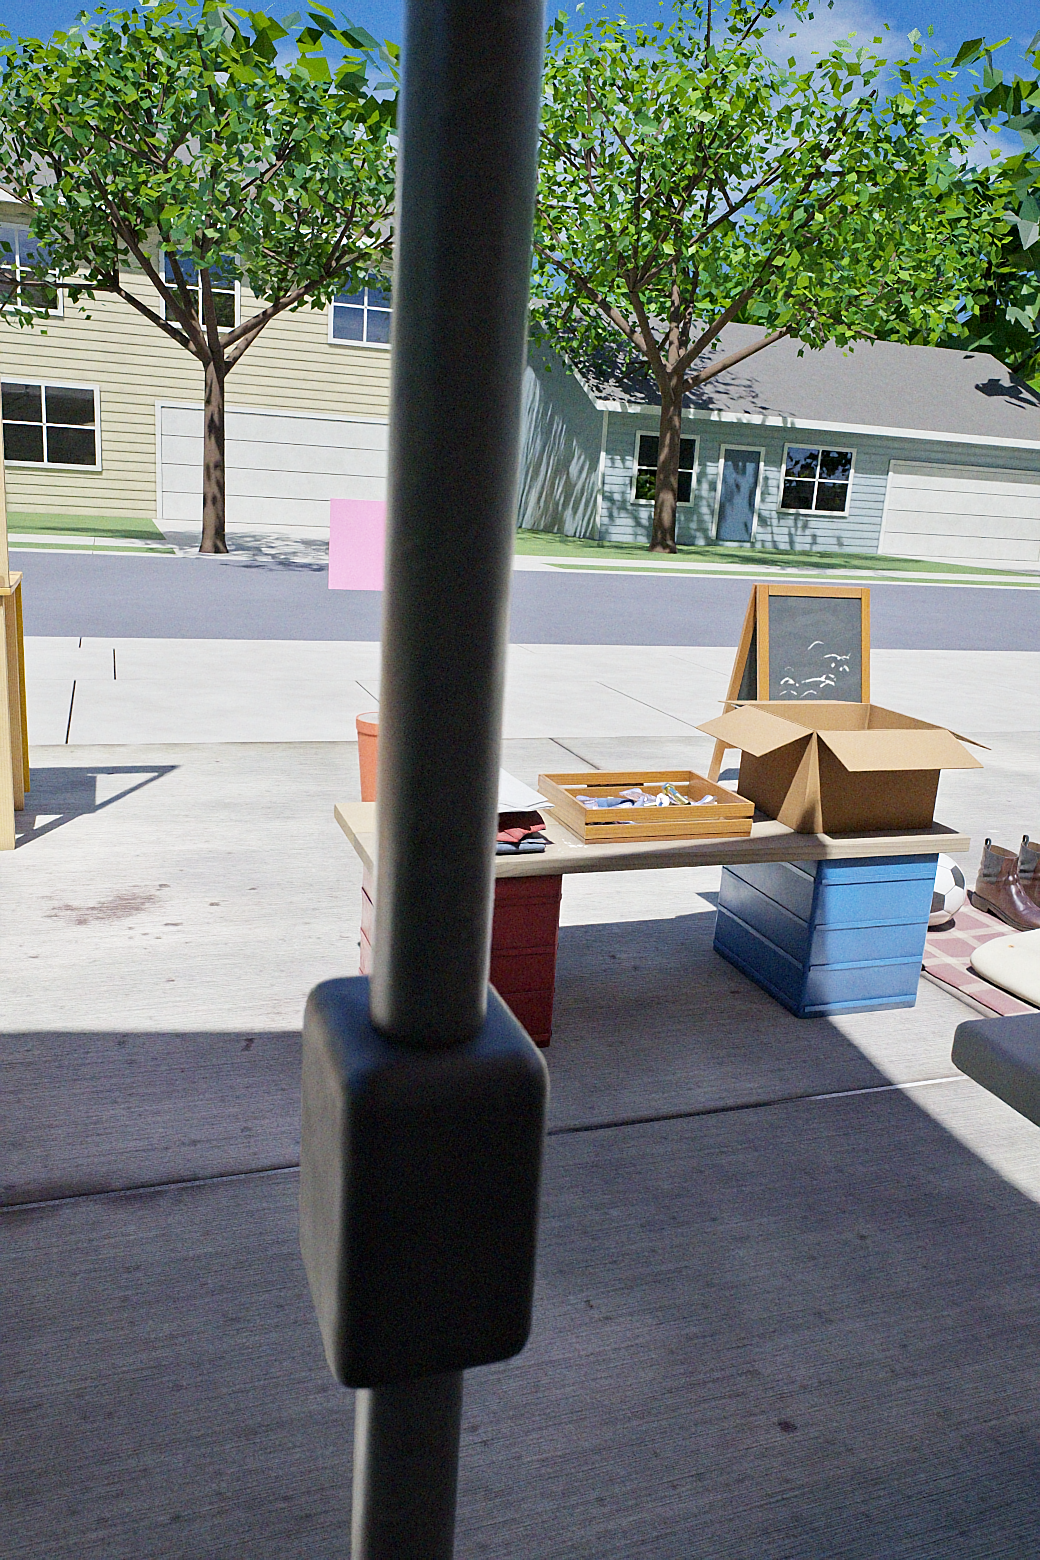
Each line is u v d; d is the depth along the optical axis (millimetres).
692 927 3170
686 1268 1774
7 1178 1886
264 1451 1396
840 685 4487
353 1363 375
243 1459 1383
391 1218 364
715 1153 2089
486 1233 377
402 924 363
